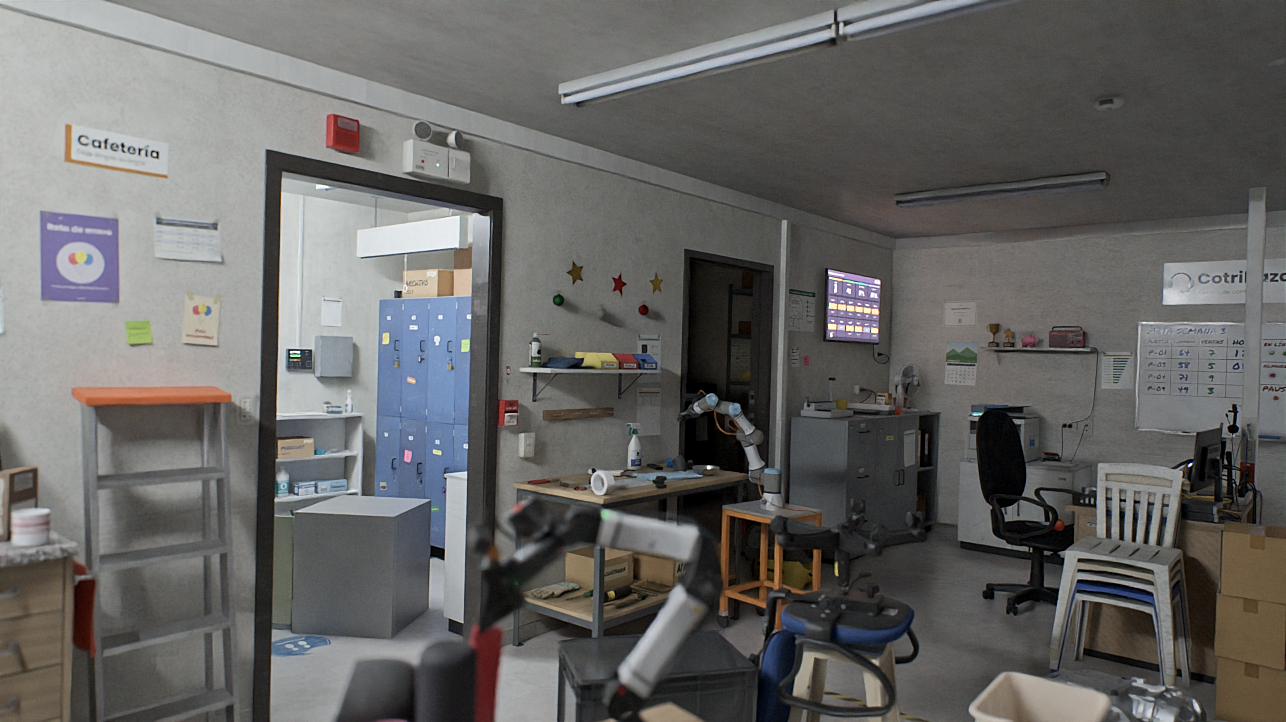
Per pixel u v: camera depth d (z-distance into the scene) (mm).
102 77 2696
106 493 2736
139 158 2782
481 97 3581
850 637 2739
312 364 6107
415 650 3966
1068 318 6478
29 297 2562
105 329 2721
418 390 5766
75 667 2682
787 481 6099
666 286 4955
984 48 2874
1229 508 4182
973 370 6941
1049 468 6010
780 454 5936
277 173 3129
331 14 2730
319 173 3256
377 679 1382
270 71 3073
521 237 4078
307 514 4149
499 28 2811
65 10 2580
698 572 1496
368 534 4114
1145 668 3975
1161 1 2470
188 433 2926
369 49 3041
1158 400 6074
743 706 2715
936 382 7142
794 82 3279
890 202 5693
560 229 4278
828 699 3522
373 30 2858
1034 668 3947
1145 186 4981
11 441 2537
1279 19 2574
